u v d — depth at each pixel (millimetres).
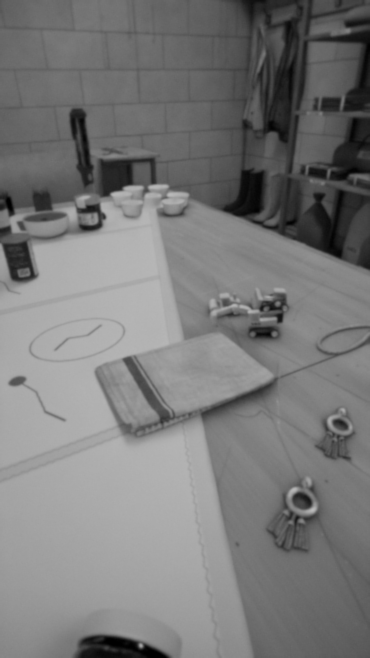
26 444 490
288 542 376
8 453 478
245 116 3265
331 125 2748
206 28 3035
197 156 3486
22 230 1287
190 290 865
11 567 362
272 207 3289
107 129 3038
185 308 793
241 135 3592
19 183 2355
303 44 2146
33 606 334
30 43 2578
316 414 524
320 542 376
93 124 2976
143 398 540
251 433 498
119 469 454
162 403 529
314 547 372
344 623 318
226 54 3196
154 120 3171
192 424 513
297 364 621
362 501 412
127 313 779
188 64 3095
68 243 1161
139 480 440
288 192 2570
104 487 433
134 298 836
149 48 2916
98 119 2976
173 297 836
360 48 2417
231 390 548
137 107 3066
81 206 1218
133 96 3016
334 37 2017
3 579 353
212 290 862
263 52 3015
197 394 545
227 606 330
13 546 379
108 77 2878
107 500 419
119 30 2776
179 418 513
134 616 262
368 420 513
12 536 387
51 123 2844
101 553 370
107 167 3169
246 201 3507
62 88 2777
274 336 687
